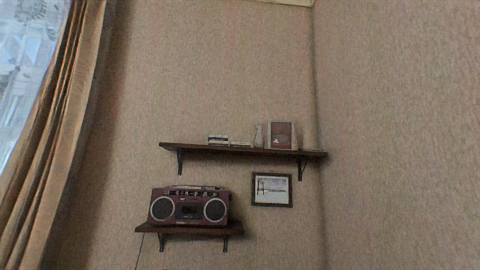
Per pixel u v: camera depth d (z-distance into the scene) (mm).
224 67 1344
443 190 551
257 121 1267
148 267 1019
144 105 1229
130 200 1088
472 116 504
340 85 1058
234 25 1437
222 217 948
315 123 1298
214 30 1411
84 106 1030
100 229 1044
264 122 1269
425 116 607
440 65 581
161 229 888
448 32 573
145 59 1308
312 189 1188
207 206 955
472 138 501
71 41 1084
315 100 1341
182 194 958
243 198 1140
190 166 1160
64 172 946
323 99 1233
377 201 762
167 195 951
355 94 930
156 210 926
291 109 1309
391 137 717
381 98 775
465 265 508
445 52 573
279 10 1505
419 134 621
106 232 1042
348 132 961
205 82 1304
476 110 498
